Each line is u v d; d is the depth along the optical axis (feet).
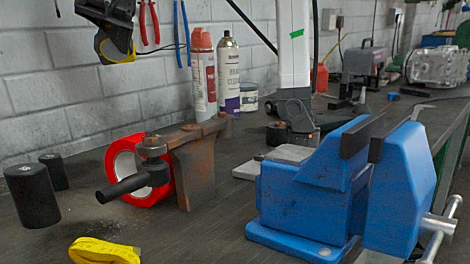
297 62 2.246
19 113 2.660
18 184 1.839
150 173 1.792
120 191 1.667
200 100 3.590
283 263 1.702
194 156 2.038
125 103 3.361
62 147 2.990
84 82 2.993
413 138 1.446
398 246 1.522
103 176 2.584
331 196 1.605
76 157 2.914
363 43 5.503
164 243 1.847
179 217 2.077
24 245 1.831
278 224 1.816
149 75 3.493
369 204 1.505
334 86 5.574
